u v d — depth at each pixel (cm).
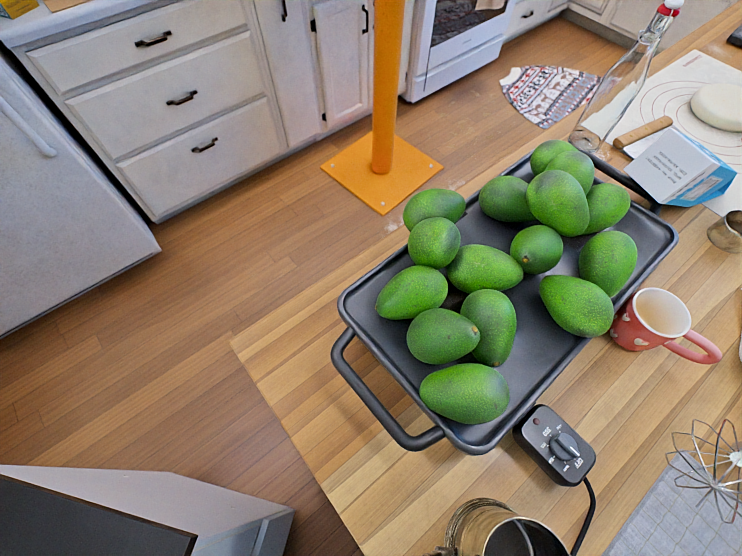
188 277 163.7
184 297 158.8
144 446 129.9
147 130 136.1
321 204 184.6
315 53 159.7
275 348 54.8
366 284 53.6
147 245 152.8
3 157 101.6
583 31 264.6
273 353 54.5
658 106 82.5
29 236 120.4
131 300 158.1
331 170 194.5
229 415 135.1
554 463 43.2
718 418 50.1
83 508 47.3
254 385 140.4
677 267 61.9
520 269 48.5
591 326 44.6
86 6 102.0
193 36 124.4
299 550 115.3
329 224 178.4
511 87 230.9
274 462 127.5
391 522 44.2
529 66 242.1
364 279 53.1
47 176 111.7
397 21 129.8
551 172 49.6
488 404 39.0
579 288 45.9
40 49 103.2
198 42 127.0
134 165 142.0
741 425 49.6
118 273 162.5
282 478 125.1
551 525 44.1
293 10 139.6
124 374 142.4
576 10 258.2
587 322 44.6
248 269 165.8
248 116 158.7
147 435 131.7
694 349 54.9
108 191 127.1
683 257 62.9
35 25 97.9
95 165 135.2
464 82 234.6
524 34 262.5
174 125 141.1
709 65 90.3
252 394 138.8
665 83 86.7
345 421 49.8
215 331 151.2
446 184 191.4
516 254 48.7
